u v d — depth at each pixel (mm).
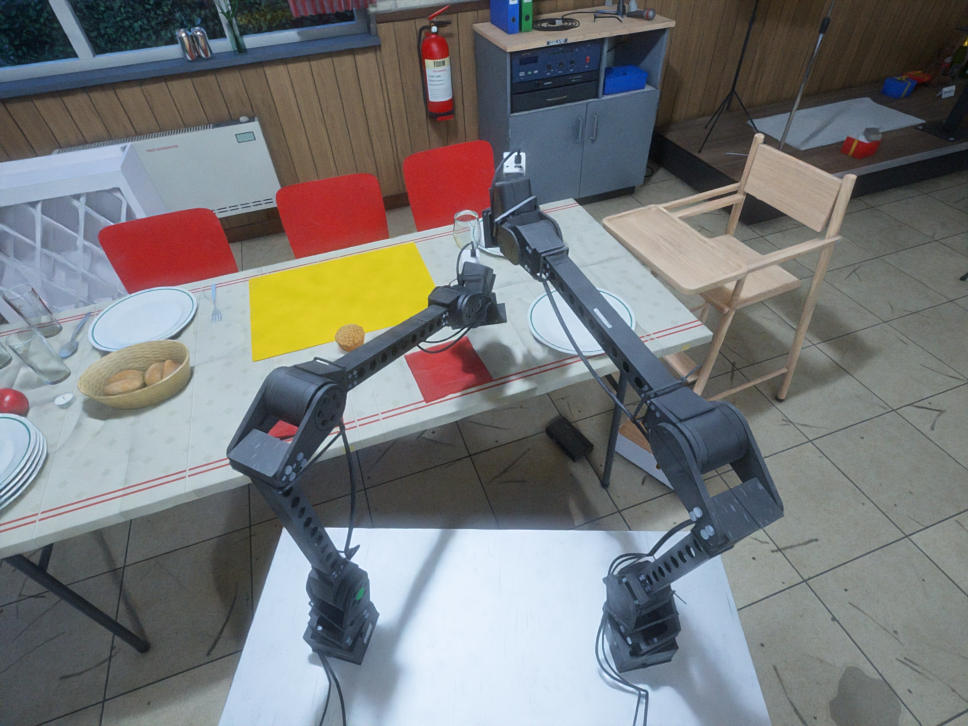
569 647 909
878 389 2055
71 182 2042
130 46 4436
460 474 1867
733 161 3106
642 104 2840
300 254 1935
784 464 1832
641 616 870
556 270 724
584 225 1641
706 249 1524
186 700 1400
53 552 1727
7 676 1464
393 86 2830
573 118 2758
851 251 2731
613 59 3116
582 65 2614
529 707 848
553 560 1021
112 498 1005
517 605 963
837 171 2952
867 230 2865
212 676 1439
